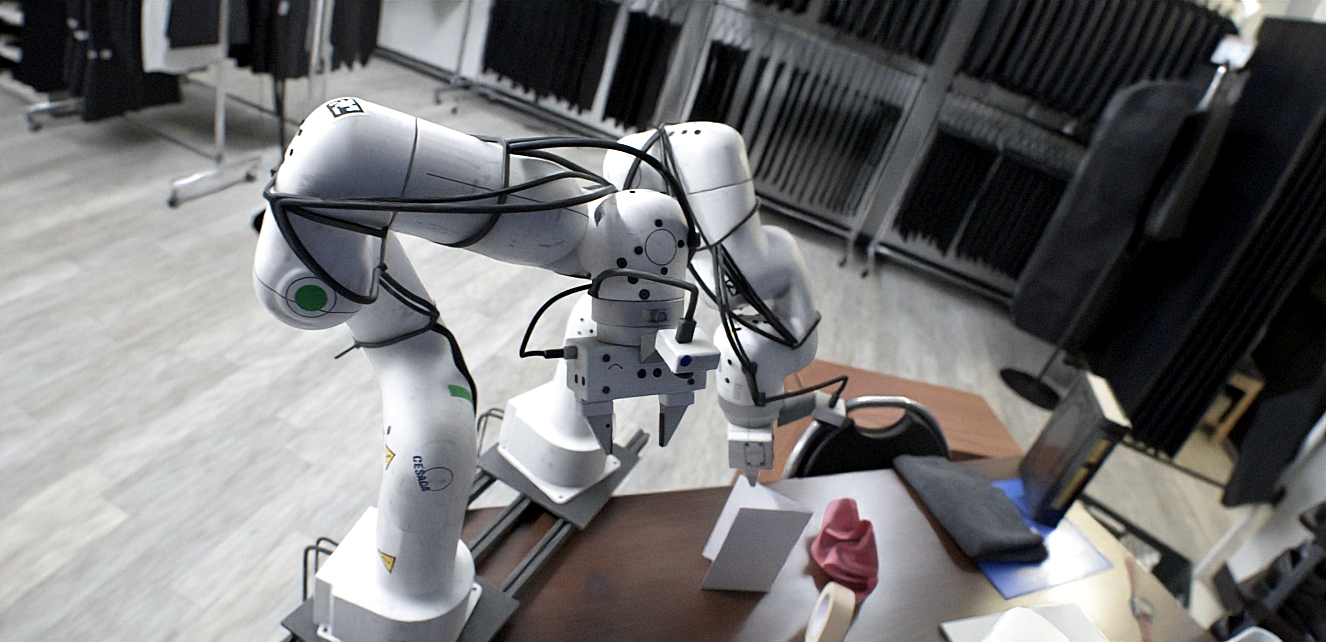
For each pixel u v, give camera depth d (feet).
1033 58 11.356
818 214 15.137
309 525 5.366
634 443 3.602
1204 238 10.081
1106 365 11.777
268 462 5.750
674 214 1.809
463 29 14.816
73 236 7.415
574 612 2.716
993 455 5.614
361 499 5.744
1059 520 4.076
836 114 12.919
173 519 4.990
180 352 6.483
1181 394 10.215
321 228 1.464
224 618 4.499
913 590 3.358
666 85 14.029
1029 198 12.595
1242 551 7.947
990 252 13.049
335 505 5.609
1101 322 11.118
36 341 5.947
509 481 3.084
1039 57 11.078
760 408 2.582
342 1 7.864
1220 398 11.753
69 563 4.390
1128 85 10.750
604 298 1.818
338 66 10.841
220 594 4.633
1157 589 3.894
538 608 2.683
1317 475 7.211
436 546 2.088
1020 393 11.226
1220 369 10.030
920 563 3.540
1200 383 10.106
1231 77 8.560
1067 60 10.991
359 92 14.245
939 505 3.872
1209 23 10.203
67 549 4.467
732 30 14.189
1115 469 10.043
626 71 14.393
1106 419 3.751
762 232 2.496
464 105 15.478
